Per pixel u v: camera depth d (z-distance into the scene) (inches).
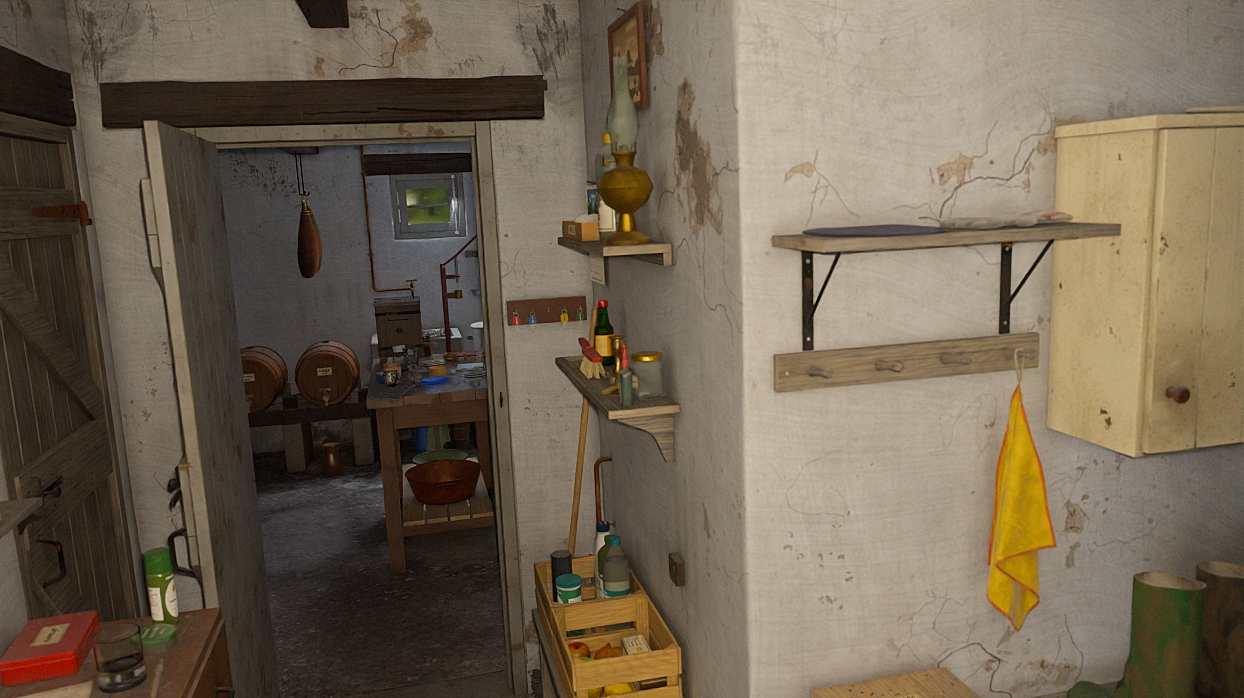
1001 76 68.85
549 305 118.54
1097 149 66.71
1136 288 64.20
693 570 84.64
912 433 71.77
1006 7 68.07
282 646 143.98
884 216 68.33
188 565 113.68
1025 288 72.18
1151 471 77.92
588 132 114.59
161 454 110.78
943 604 75.01
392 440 165.83
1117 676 80.52
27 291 85.14
